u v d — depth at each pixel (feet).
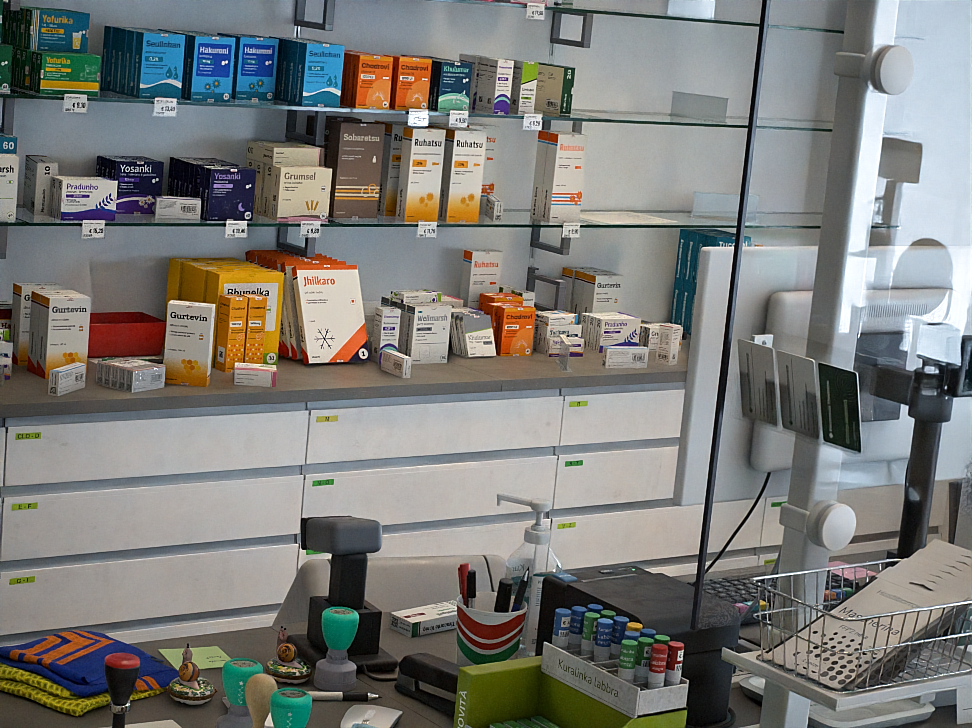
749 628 9.553
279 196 14.383
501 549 15.020
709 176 17.574
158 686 8.023
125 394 13.111
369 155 14.920
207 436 13.424
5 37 13.590
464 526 14.837
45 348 13.303
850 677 7.414
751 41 17.548
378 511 14.324
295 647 8.290
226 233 14.105
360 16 15.300
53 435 12.792
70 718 7.697
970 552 7.968
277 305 14.363
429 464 14.551
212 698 8.039
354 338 14.741
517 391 14.889
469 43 15.903
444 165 15.230
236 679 7.490
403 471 14.380
